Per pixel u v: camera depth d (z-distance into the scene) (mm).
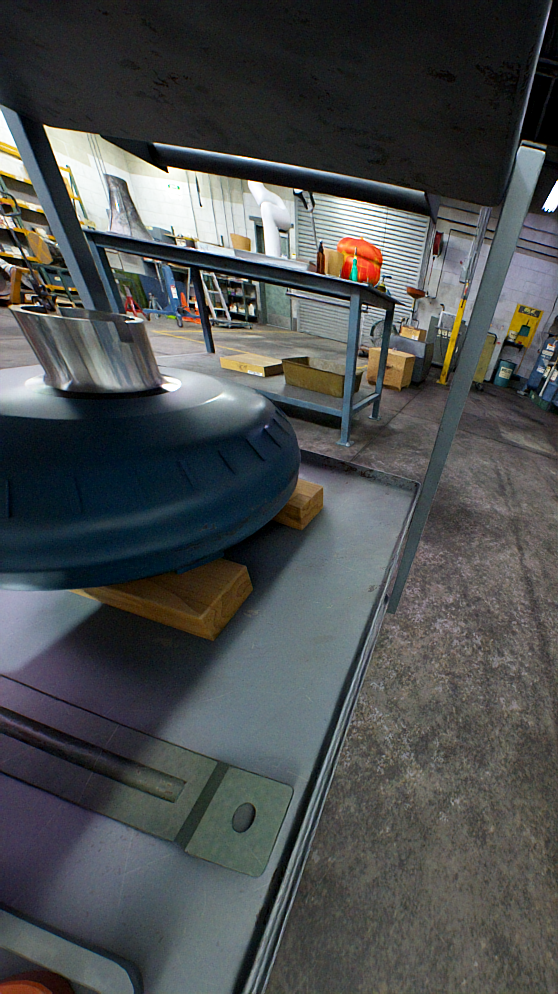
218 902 115
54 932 83
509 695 703
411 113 146
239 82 149
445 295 5724
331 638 237
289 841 136
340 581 288
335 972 331
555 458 2530
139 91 173
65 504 132
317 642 231
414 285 5683
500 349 5791
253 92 155
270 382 1769
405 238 5209
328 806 466
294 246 5670
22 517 125
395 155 190
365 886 399
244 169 287
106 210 5194
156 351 2665
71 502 132
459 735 605
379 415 2349
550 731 648
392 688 660
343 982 326
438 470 398
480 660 769
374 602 277
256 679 197
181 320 4055
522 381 6465
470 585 996
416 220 5011
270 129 190
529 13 86
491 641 826
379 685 659
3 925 80
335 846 428
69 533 134
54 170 269
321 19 104
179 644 202
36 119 237
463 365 306
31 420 140
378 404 2161
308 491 339
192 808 135
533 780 560
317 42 115
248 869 117
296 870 306
